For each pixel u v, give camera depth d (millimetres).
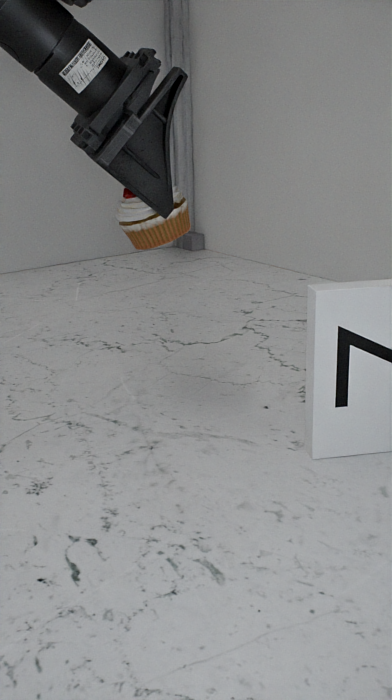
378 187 959
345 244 1027
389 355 530
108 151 599
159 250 1303
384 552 436
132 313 930
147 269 1163
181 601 399
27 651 366
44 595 407
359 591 402
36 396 679
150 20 1201
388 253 968
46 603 400
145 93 682
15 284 1093
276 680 343
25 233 1169
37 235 1181
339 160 1004
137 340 827
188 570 424
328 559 431
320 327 515
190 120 1255
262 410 635
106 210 1240
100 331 862
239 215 1205
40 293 1039
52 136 1155
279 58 1057
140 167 629
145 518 478
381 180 952
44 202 1174
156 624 382
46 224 1185
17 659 361
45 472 541
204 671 350
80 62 595
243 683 342
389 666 349
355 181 988
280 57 1055
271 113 1094
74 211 1208
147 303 973
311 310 520
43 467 548
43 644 370
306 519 472
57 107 1148
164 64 1235
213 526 467
